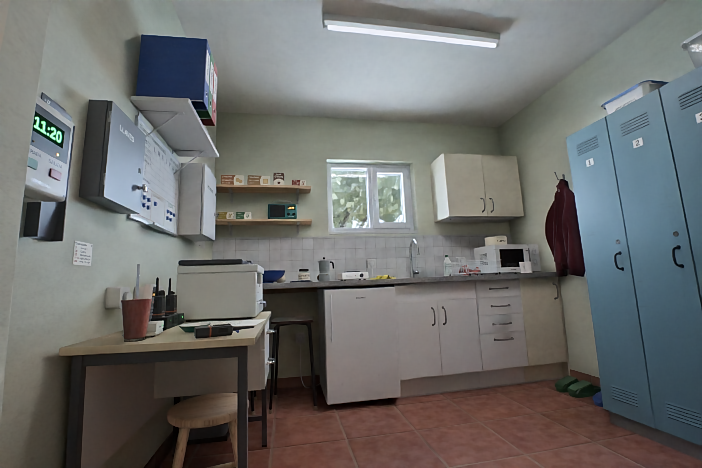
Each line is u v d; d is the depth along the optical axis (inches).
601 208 76.64
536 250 119.02
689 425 58.57
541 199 121.39
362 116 132.64
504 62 101.49
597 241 77.74
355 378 94.31
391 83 110.85
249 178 117.48
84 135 42.45
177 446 44.04
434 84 112.24
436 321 102.97
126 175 47.81
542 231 121.05
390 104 124.26
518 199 127.35
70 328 39.29
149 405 55.81
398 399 98.48
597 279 77.77
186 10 77.47
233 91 111.72
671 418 61.58
